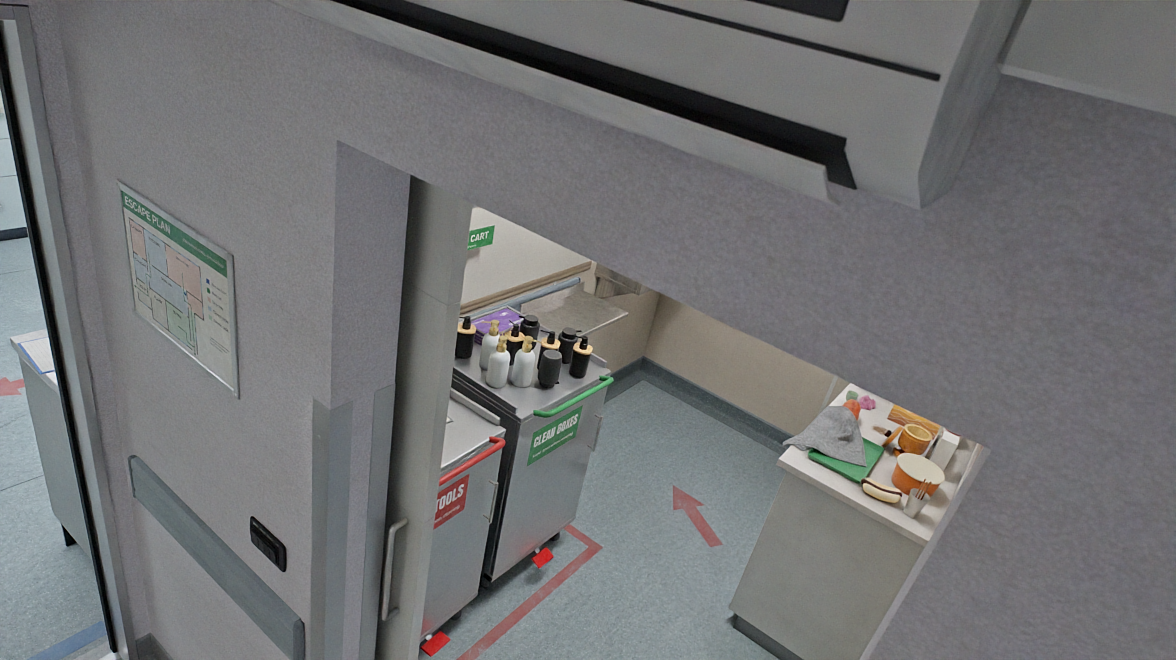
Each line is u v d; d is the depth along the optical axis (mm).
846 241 668
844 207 660
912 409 677
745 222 722
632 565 3312
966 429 653
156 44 1301
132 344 1787
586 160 815
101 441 2002
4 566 2676
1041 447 620
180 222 1435
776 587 2909
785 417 4357
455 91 903
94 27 1423
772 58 469
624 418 4357
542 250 3342
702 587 3279
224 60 1186
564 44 581
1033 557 650
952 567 698
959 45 400
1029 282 589
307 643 1681
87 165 1636
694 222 756
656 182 770
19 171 1649
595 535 3435
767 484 4060
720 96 518
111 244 1684
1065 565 636
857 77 441
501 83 680
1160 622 604
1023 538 651
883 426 3073
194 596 2065
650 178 773
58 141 1607
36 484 3039
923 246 630
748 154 519
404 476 1575
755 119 511
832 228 672
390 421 1463
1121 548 606
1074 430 601
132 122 1444
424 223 1295
